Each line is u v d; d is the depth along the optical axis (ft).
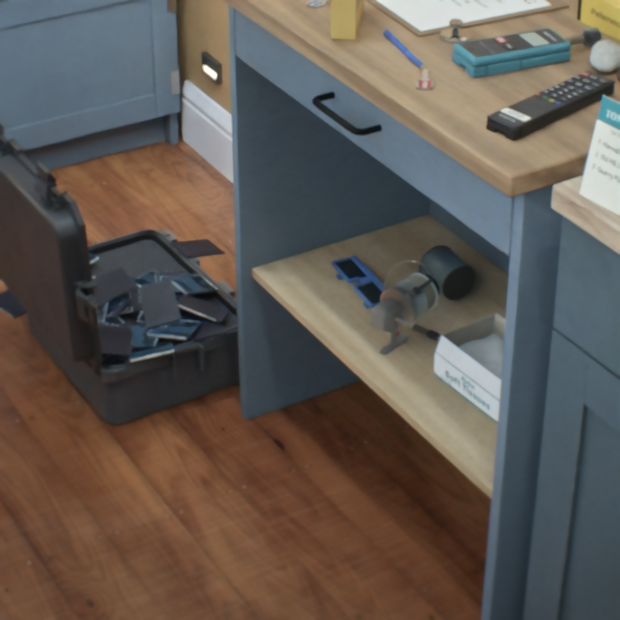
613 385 5.931
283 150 8.434
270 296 8.799
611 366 5.913
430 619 7.609
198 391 9.253
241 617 7.614
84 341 8.623
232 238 10.960
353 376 9.405
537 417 6.672
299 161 8.523
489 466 7.096
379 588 7.815
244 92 8.146
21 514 8.285
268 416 9.125
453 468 8.698
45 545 8.064
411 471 8.675
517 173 5.972
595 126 5.741
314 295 8.397
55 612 7.608
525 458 6.745
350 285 8.489
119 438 8.914
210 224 11.132
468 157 6.169
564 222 5.966
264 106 8.250
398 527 8.245
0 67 11.094
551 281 6.360
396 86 6.662
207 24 11.566
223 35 11.371
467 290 8.353
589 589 6.450
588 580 6.441
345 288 8.461
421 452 8.829
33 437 8.901
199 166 11.914
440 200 6.620
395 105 6.560
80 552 8.024
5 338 9.808
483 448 7.216
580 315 6.015
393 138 6.837
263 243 8.618
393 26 7.246
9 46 11.067
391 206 9.014
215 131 11.732
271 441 8.912
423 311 7.906
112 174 11.788
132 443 8.874
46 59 11.270
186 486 8.537
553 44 6.856
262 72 7.795
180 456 8.776
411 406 7.511
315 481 8.591
